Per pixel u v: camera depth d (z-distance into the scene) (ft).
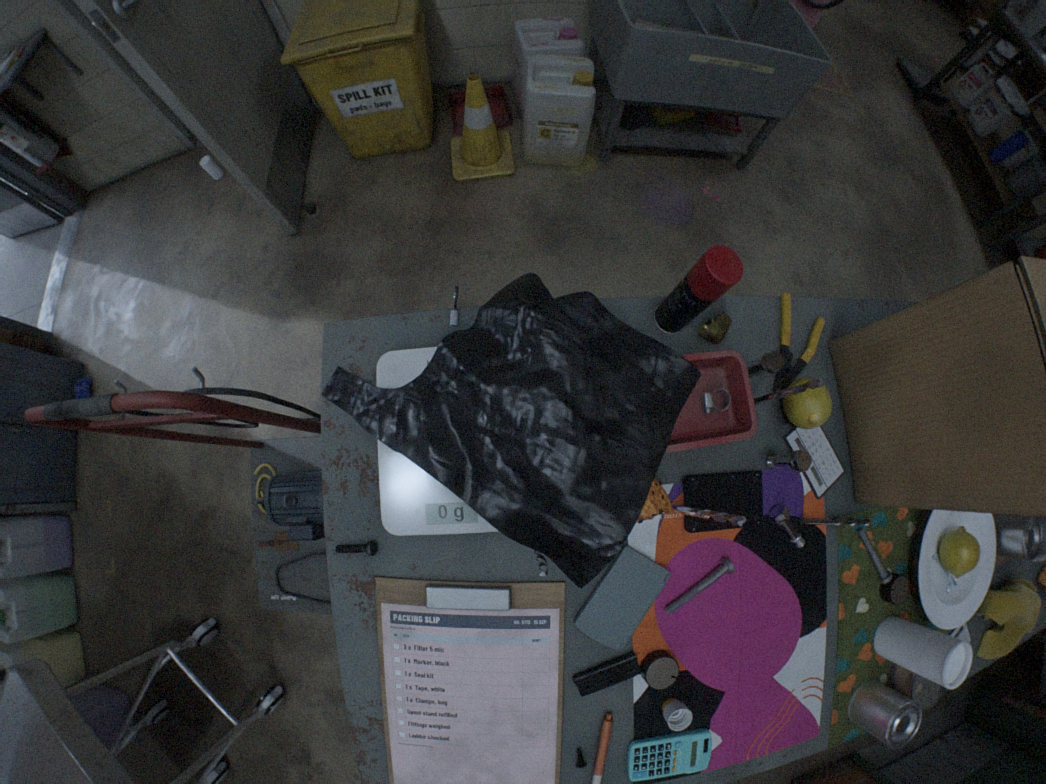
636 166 4.854
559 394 1.249
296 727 3.716
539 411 1.262
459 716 1.273
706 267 1.058
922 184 4.903
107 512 4.179
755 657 1.291
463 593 1.329
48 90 3.028
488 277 4.593
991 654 1.173
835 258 4.610
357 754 1.252
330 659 3.883
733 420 1.439
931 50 5.816
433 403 1.409
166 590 4.003
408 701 1.285
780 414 1.456
